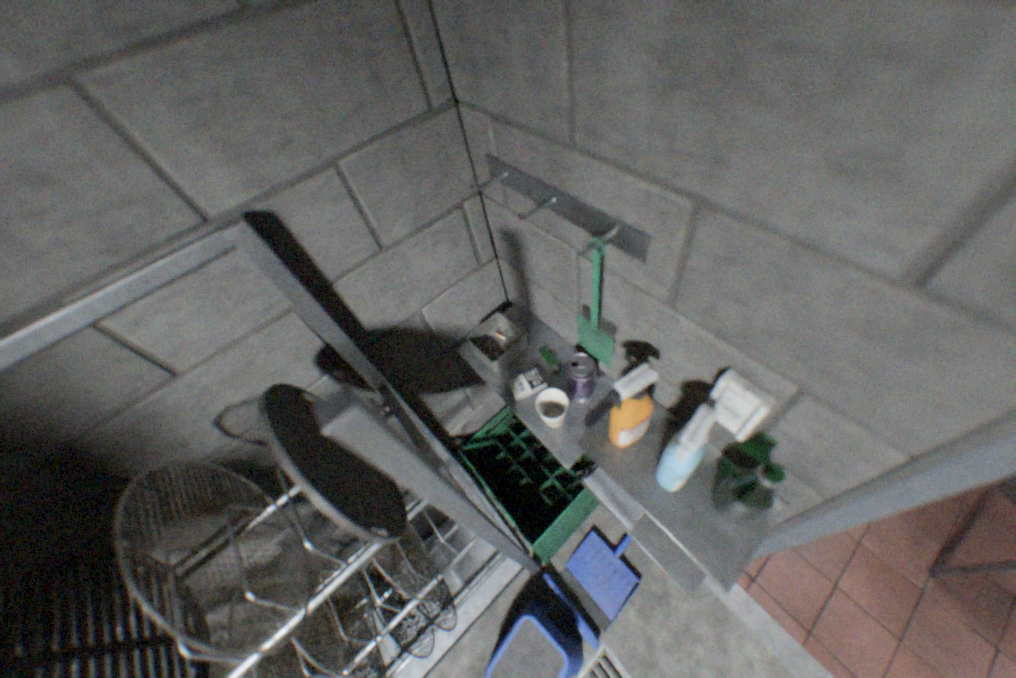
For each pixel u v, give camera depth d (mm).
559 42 452
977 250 277
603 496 978
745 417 559
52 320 471
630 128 447
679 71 365
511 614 1481
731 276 462
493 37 532
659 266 551
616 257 617
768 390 530
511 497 1459
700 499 701
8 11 362
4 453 537
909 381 372
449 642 1413
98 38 404
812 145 318
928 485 421
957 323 314
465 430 1419
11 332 461
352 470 682
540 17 451
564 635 1421
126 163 467
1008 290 277
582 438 801
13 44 373
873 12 248
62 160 432
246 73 496
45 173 429
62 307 479
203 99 482
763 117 334
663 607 1432
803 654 1304
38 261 461
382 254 781
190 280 578
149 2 414
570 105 503
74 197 454
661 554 901
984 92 233
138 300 548
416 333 970
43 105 404
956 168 262
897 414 403
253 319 673
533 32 473
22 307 473
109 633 572
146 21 420
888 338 363
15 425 529
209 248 542
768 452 614
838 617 1350
